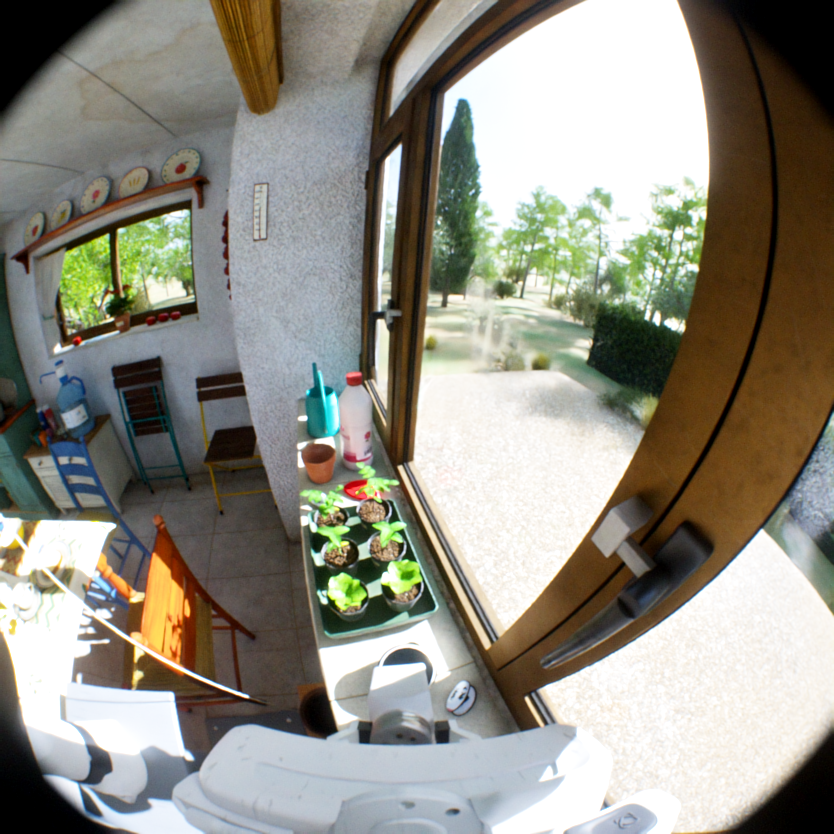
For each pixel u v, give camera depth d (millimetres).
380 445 938
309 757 74
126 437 1497
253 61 237
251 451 1500
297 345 1013
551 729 94
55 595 294
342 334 1052
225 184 1045
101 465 1211
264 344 965
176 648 416
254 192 663
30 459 812
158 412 1452
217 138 858
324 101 557
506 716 304
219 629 885
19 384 761
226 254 841
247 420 1836
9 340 599
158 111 432
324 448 760
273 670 888
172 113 503
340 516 576
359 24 246
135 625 553
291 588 1281
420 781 64
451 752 87
